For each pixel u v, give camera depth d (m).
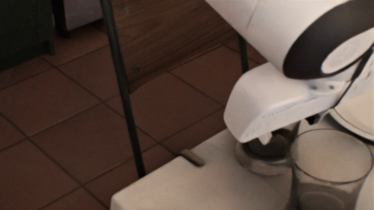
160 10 1.200
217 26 1.312
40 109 2.189
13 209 1.805
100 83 2.325
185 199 0.781
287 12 0.504
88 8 2.514
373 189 0.802
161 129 2.112
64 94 2.264
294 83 0.668
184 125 2.132
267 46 0.526
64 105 2.210
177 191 0.792
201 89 2.307
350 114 0.916
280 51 0.516
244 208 0.770
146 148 2.034
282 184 0.806
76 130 2.100
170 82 2.338
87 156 1.995
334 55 0.520
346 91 0.718
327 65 0.527
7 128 2.102
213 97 2.268
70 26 2.491
